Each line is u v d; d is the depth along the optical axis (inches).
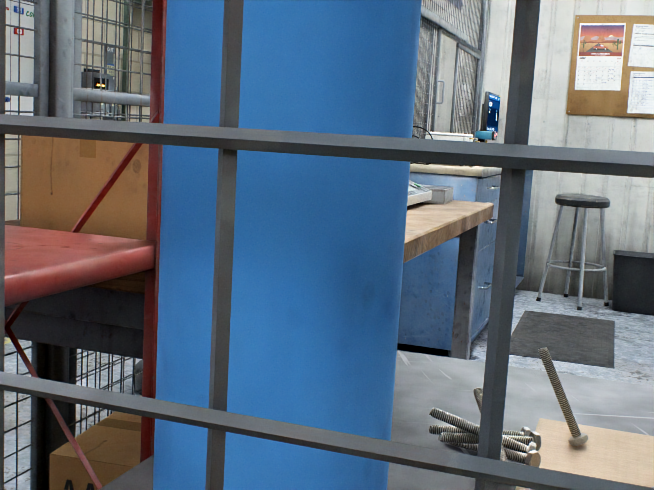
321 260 11.47
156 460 12.95
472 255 98.38
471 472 5.53
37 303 50.05
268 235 11.34
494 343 5.53
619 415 25.34
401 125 12.09
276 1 10.92
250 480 11.82
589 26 232.12
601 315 216.96
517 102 5.29
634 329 202.70
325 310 11.61
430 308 157.68
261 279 11.42
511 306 5.51
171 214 12.09
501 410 5.60
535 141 240.77
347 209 11.51
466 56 244.50
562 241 241.39
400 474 20.06
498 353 5.52
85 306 48.94
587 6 232.18
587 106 234.63
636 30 228.29
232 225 6.11
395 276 12.55
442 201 94.79
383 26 11.43
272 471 11.79
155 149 42.23
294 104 11.08
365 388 12.21
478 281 165.07
